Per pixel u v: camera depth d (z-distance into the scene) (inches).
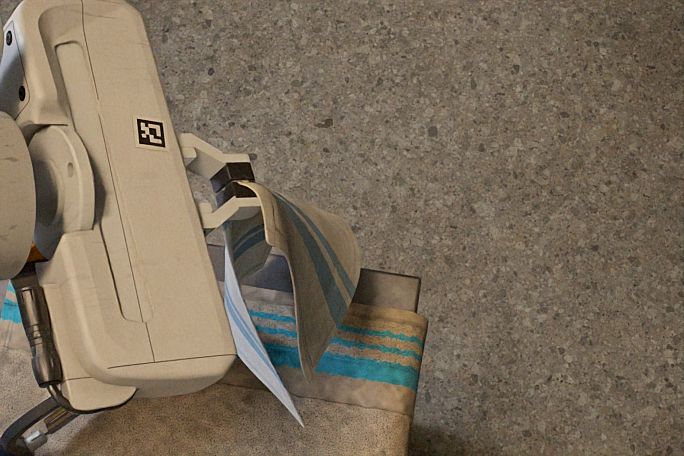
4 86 19.17
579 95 74.76
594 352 69.90
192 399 33.96
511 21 76.35
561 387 69.32
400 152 73.78
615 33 76.00
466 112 74.52
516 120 74.32
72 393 17.32
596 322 70.43
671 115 74.28
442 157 73.65
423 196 72.91
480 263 71.60
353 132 74.22
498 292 71.05
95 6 20.02
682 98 74.61
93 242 18.06
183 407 33.89
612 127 74.09
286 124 74.44
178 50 76.05
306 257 25.28
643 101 74.58
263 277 35.17
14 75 18.82
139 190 19.06
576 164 73.40
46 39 19.06
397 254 71.84
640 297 70.85
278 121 74.51
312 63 75.66
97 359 17.31
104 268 17.99
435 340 70.24
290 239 22.83
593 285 71.11
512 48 75.78
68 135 18.20
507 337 70.24
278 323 34.58
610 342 70.07
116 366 17.41
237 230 29.27
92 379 17.63
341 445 33.51
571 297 70.90
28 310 17.45
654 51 75.59
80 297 17.54
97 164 18.88
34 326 17.38
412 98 74.85
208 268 19.28
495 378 69.52
